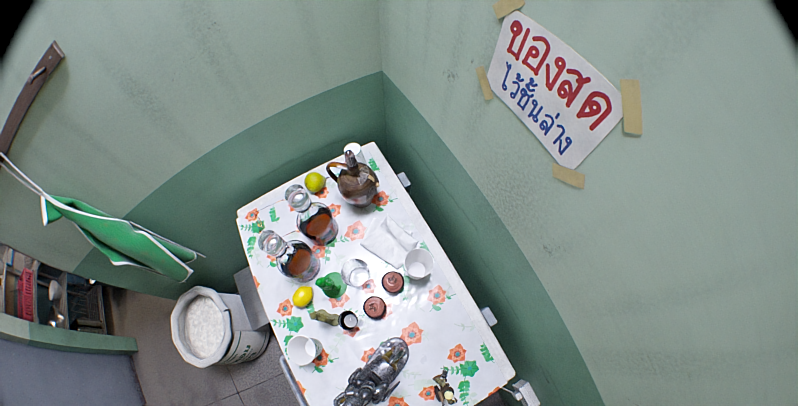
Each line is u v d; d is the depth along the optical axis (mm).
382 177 889
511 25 265
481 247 744
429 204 990
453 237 923
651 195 216
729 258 133
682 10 75
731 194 116
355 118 875
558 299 490
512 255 598
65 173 300
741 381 106
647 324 277
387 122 953
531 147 376
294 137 802
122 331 1420
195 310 1150
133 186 529
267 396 1378
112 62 240
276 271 782
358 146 805
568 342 510
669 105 148
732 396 116
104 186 443
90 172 375
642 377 305
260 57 495
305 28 489
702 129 124
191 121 521
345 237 820
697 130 130
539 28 233
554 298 503
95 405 734
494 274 744
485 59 353
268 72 546
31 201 217
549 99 291
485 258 753
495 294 805
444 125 591
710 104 104
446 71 463
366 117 898
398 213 847
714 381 154
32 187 204
